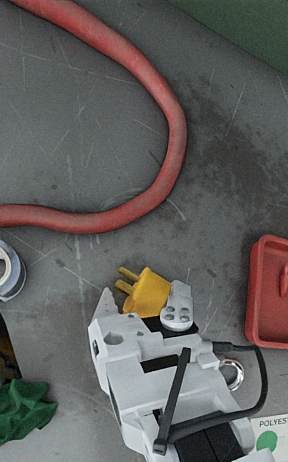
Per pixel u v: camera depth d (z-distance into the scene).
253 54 0.269
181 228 0.271
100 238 0.245
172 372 0.159
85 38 0.207
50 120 0.213
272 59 0.272
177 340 0.183
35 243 0.225
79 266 0.242
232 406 0.150
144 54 0.220
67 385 0.253
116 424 0.275
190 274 0.281
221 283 0.295
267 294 0.313
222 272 0.294
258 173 0.293
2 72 0.196
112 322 0.181
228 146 0.275
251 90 0.275
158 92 0.229
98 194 0.238
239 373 0.307
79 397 0.258
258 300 0.286
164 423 0.133
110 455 0.277
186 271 0.279
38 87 0.206
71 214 0.219
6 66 0.197
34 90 0.205
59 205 0.227
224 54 0.259
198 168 0.268
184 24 0.240
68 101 0.215
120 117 0.233
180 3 0.233
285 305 0.324
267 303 0.315
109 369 0.156
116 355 0.161
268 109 0.286
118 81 0.227
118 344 0.166
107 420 0.271
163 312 0.189
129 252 0.256
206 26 0.248
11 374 0.228
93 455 0.270
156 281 0.232
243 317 0.310
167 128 0.250
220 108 0.266
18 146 0.207
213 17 0.241
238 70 0.267
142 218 0.256
